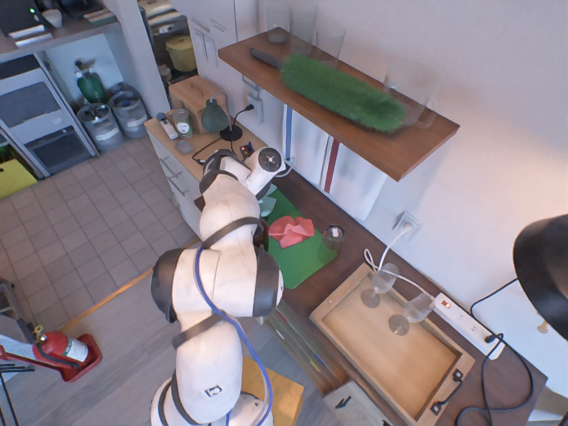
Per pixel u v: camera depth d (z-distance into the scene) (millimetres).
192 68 2933
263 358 1733
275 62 793
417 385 882
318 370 1416
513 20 541
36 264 2019
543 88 560
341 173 1042
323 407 1604
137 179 2485
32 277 1965
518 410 862
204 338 452
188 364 443
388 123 612
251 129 1489
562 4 486
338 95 668
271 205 1253
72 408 1563
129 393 1611
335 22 815
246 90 1333
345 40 822
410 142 667
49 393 1598
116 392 1611
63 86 2567
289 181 1341
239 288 473
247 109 1288
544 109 576
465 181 778
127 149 2685
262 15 1009
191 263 482
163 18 2520
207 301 457
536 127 601
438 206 885
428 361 921
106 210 2294
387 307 1015
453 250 932
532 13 518
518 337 923
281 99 775
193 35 1424
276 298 491
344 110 662
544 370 915
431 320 1003
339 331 964
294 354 1659
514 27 545
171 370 1681
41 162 2338
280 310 1322
